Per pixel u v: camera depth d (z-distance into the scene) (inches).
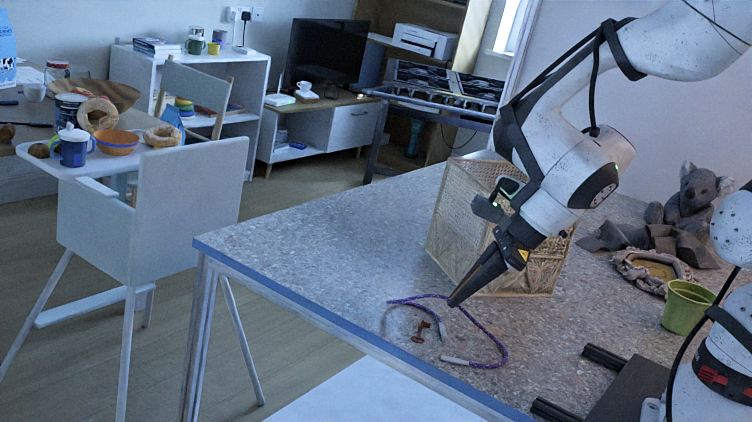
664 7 34.27
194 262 74.70
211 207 73.36
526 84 88.99
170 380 89.30
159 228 68.61
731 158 77.79
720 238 34.00
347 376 82.26
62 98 80.27
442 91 137.78
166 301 106.11
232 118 146.97
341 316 46.57
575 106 86.15
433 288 52.83
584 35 83.68
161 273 71.36
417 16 185.52
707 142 78.78
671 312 53.19
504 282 53.15
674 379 37.06
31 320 78.55
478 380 42.67
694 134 79.35
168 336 97.95
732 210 33.55
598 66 36.47
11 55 92.84
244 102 153.89
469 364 43.70
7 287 101.61
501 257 42.95
